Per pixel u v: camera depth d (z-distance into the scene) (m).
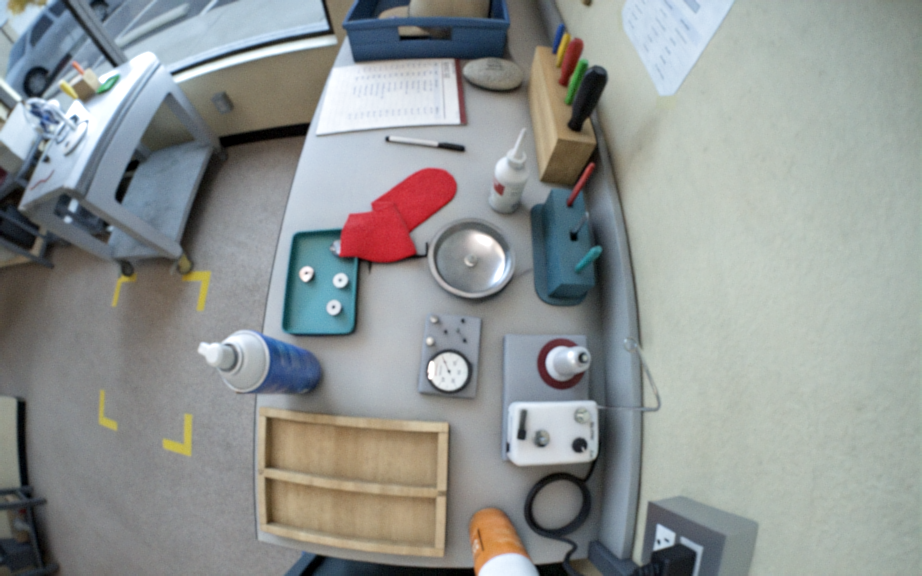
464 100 0.567
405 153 0.532
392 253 0.474
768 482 0.158
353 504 0.391
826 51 0.079
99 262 1.392
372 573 0.502
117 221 0.841
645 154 0.360
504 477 0.412
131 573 0.943
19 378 1.161
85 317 1.303
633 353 0.379
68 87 0.504
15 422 0.979
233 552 1.058
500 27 0.509
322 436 0.413
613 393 0.413
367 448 0.411
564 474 0.399
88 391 1.196
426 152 0.532
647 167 0.359
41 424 1.103
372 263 0.482
